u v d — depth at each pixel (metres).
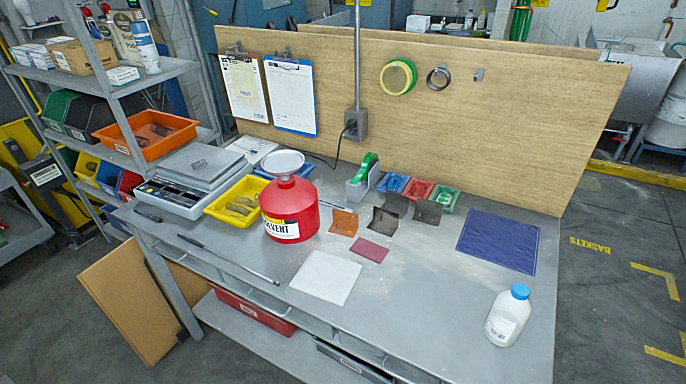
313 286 0.906
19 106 2.791
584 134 0.925
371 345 0.780
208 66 3.233
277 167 0.945
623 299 1.847
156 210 1.199
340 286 0.904
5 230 2.218
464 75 0.997
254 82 1.394
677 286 1.898
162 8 2.736
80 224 2.349
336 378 1.380
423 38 1.033
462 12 3.518
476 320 0.815
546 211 1.105
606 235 2.247
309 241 1.051
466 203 1.174
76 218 2.314
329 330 0.907
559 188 1.042
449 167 1.194
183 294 1.673
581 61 0.839
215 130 1.731
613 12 2.927
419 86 1.084
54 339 1.763
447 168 1.200
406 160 1.267
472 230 1.063
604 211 2.443
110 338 1.762
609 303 1.831
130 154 1.548
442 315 0.829
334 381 1.371
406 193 1.197
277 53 1.197
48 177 1.960
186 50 3.033
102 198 1.913
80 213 2.329
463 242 1.022
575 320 1.759
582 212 2.442
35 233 2.103
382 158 1.317
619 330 1.702
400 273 0.939
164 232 1.105
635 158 2.919
